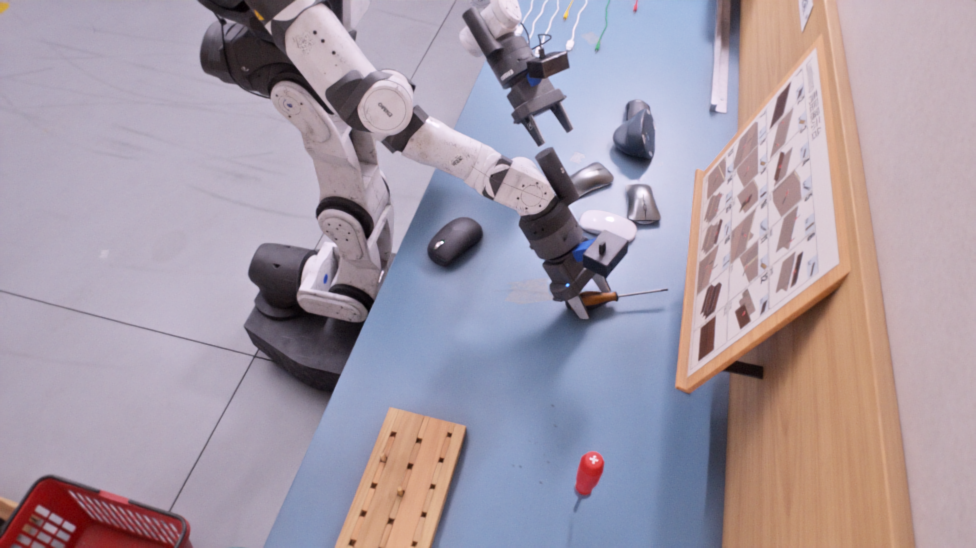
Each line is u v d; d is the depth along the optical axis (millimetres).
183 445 1856
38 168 2600
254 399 1949
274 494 1767
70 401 1943
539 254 1093
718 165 1127
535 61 1191
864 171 722
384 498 939
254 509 1741
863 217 676
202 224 2399
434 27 3228
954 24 571
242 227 2388
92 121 2786
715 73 1592
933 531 451
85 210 2448
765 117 1014
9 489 1770
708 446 1011
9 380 1987
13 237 2364
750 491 839
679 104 1550
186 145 2679
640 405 1057
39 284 2225
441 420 1016
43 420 1903
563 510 951
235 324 2119
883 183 663
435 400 1064
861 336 601
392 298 1194
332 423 1039
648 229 1298
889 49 714
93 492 1538
